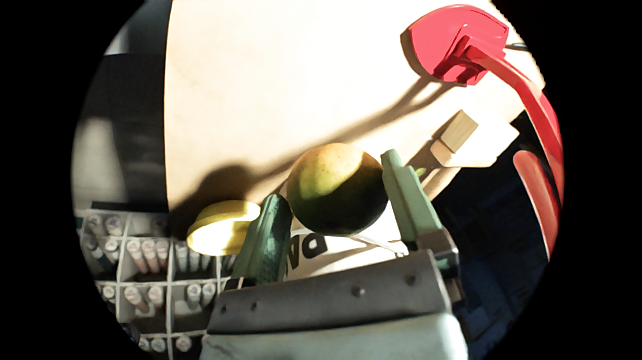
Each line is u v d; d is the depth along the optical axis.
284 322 0.071
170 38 0.153
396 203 0.100
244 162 0.288
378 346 0.053
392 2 0.175
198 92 0.197
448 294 0.076
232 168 0.290
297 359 0.059
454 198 3.120
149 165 1.195
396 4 0.177
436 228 0.081
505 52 0.224
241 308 0.084
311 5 0.164
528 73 0.285
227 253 0.396
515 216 3.272
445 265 0.076
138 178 1.245
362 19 0.183
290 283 0.083
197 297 1.254
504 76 0.183
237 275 0.113
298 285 0.080
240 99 0.215
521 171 0.100
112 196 1.290
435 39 0.207
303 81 0.219
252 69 0.195
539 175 0.091
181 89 0.189
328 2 0.165
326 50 0.199
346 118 0.274
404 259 0.068
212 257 1.677
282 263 0.137
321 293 0.073
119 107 0.879
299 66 0.205
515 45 0.222
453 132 0.329
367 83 0.240
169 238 1.351
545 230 0.075
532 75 0.290
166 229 1.404
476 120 0.295
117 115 0.904
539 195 0.085
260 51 0.184
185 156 0.252
